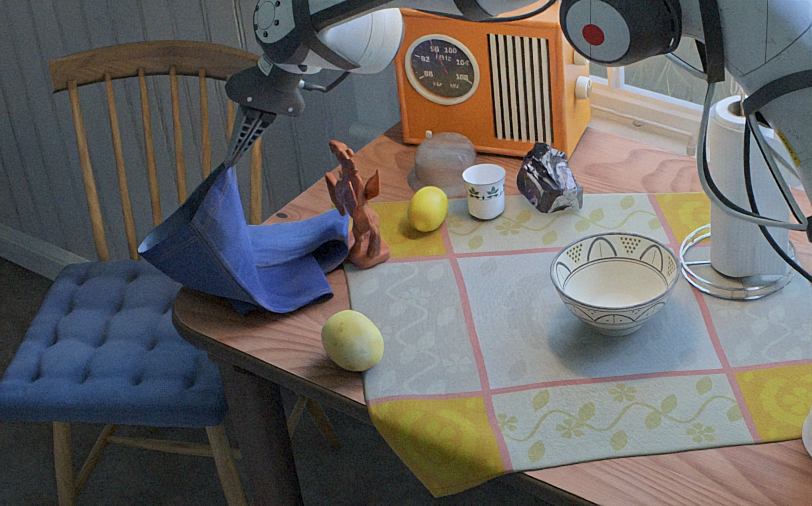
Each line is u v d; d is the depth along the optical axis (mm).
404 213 2052
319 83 2392
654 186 2081
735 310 1851
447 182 2113
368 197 1921
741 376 1752
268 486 2051
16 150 3076
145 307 2334
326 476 2739
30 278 3289
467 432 1686
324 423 2729
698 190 2069
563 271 1832
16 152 3080
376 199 2087
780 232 1840
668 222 2008
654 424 1692
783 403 1711
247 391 1934
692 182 2086
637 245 1854
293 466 2053
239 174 2658
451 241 1995
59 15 2701
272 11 1555
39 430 2871
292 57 1571
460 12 1503
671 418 1699
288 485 2057
